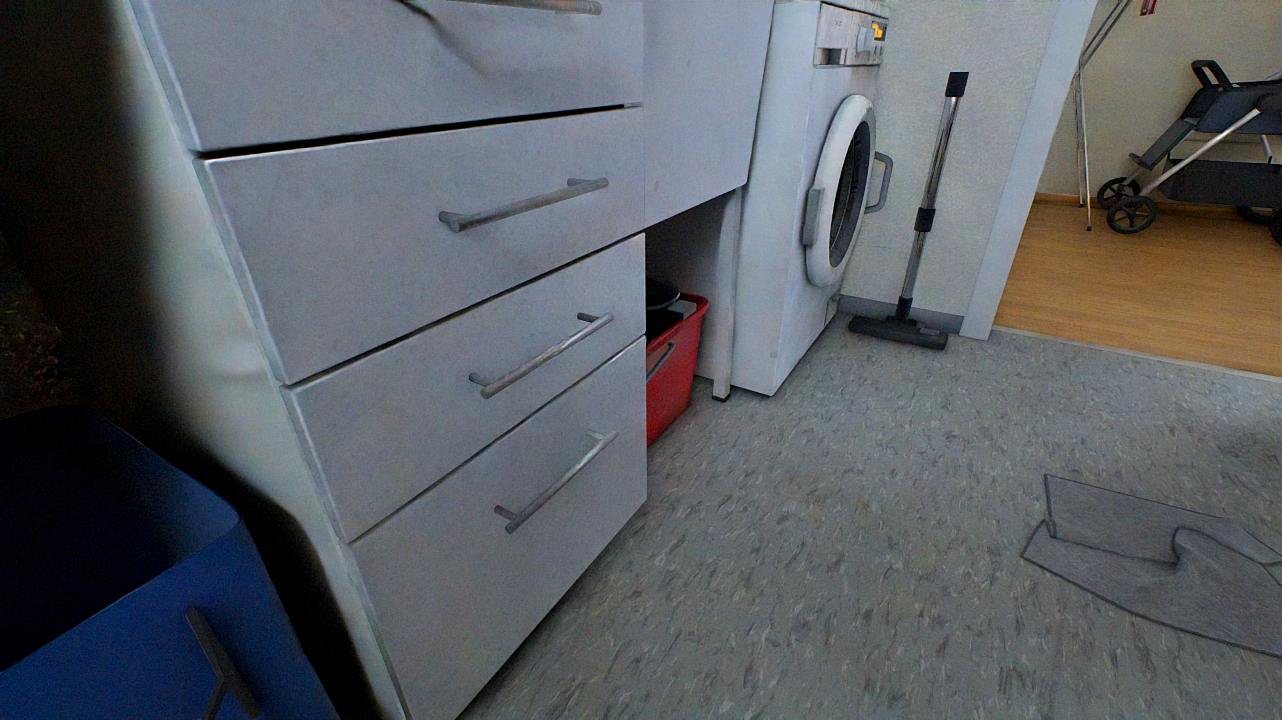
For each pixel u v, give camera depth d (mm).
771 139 1088
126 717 354
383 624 475
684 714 698
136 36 269
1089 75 2806
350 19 332
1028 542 934
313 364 365
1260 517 980
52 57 334
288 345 348
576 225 566
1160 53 2644
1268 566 886
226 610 395
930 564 900
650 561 914
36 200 484
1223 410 1277
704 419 1277
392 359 417
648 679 739
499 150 455
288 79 312
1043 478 1080
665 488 1071
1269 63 2478
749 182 1147
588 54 518
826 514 1003
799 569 895
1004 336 1635
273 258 328
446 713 581
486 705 712
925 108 1463
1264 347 1548
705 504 1031
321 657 641
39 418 535
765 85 1052
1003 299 1886
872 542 943
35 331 654
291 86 314
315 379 372
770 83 1046
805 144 1063
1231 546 908
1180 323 1695
